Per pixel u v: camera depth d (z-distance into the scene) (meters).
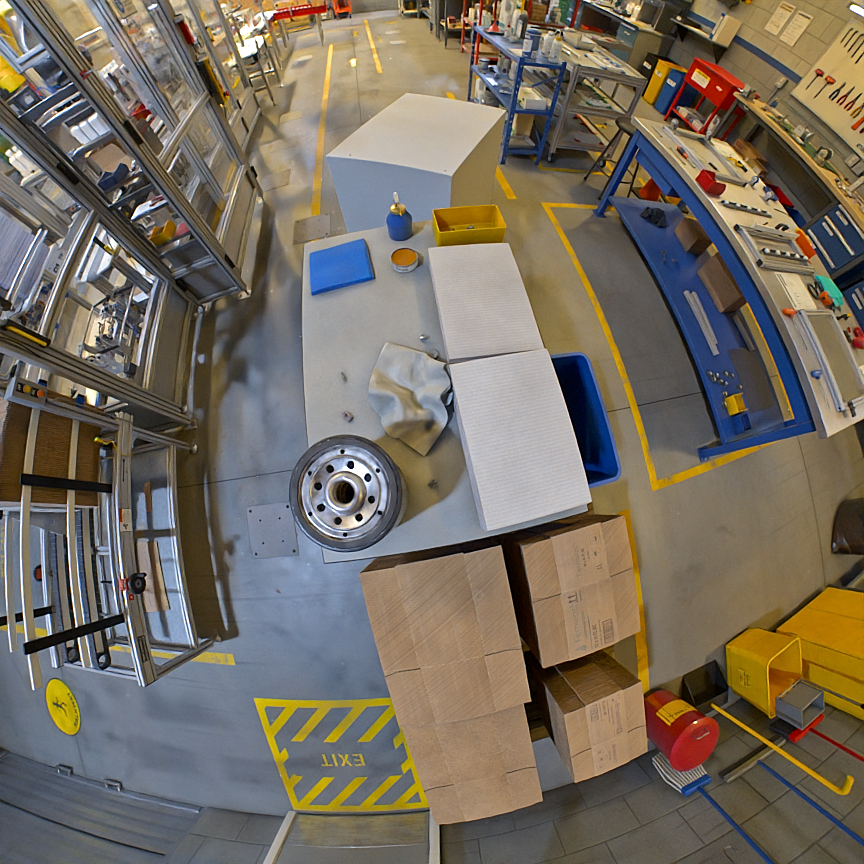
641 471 1.549
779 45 1.273
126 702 1.123
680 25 1.944
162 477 1.309
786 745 0.722
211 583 1.380
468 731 0.787
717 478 1.532
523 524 0.649
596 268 1.878
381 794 1.083
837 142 1.283
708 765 0.852
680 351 1.737
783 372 0.943
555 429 0.614
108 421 0.940
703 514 1.481
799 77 1.286
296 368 1.679
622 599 0.929
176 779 1.006
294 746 1.152
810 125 1.426
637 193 2.121
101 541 1.201
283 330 1.740
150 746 1.054
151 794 0.946
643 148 1.318
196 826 0.823
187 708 1.163
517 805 0.688
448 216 0.804
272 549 1.439
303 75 2.910
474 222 0.840
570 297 1.808
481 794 0.708
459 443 0.690
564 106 1.622
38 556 1.321
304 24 3.806
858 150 1.152
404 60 2.968
